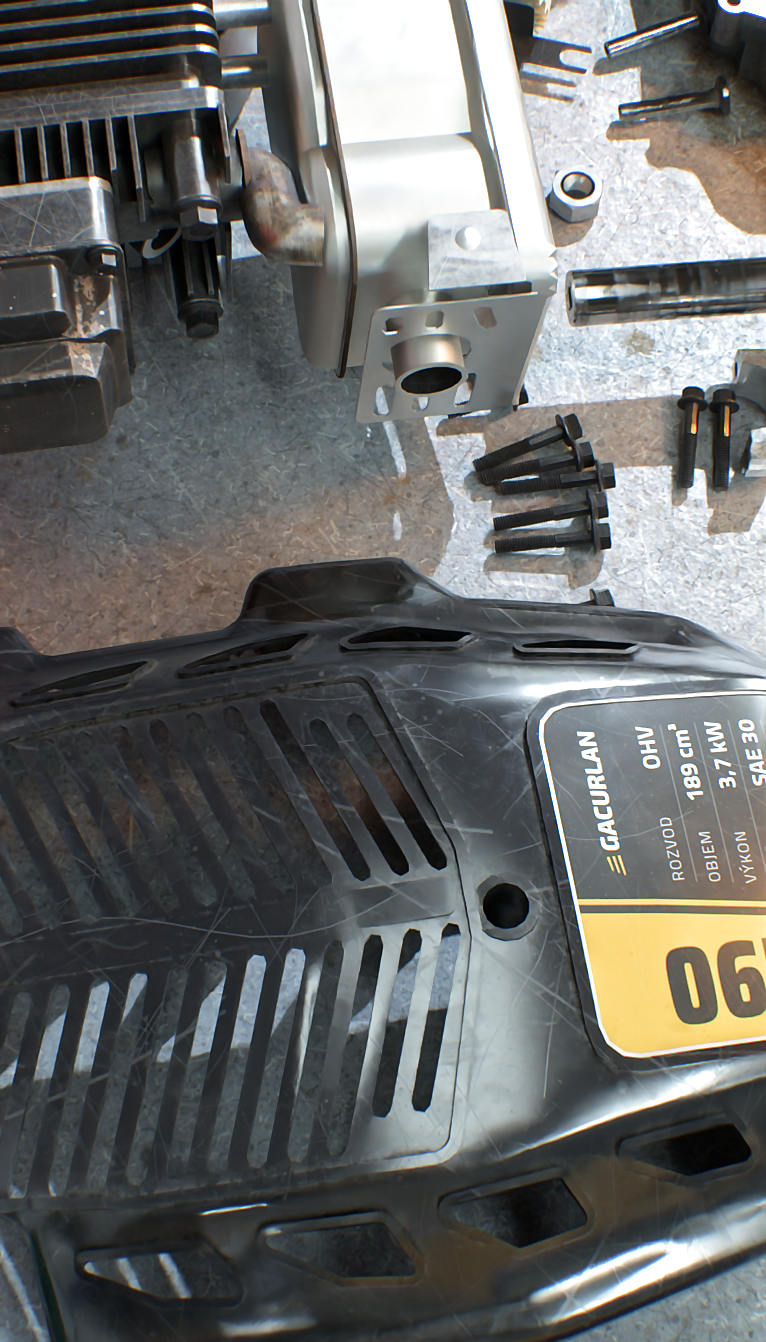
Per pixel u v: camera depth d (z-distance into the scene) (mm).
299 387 773
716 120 827
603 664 619
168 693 601
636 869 587
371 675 603
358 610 665
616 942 576
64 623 732
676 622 687
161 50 634
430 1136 549
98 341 627
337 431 765
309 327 688
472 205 639
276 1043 670
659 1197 582
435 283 623
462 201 639
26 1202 539
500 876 579
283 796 705
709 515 751
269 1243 644
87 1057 668
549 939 574
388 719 597
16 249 611
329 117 647
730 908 589
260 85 718
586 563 743
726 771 609
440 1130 550
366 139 650
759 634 732
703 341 782
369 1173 543
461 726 600
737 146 822
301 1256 642
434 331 651
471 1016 561
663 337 783
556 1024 564
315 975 564
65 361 623
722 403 758
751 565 743
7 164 641
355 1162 545
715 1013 574
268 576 672
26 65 628
